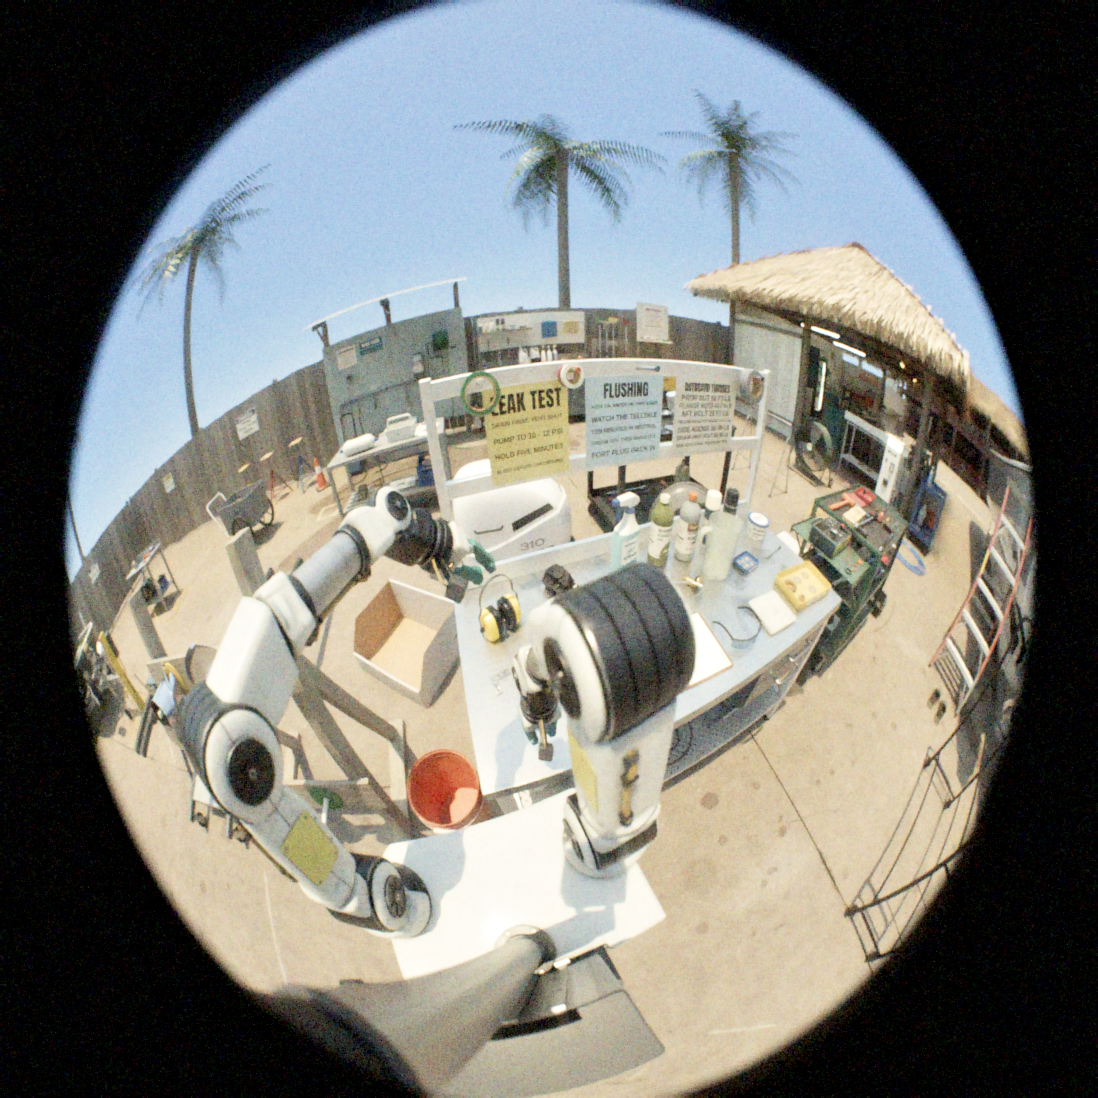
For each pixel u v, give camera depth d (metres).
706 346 6.098
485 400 0.879
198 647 0.395
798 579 1.089
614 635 0.173
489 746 0.736
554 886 0.341
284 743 1.211
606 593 0.193
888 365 5.021
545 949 0.256
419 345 4.411
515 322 4.789
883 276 1.999
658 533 1.152
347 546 0.301
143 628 0.382
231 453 3.894
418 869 0.347
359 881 0.205
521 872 0.359
